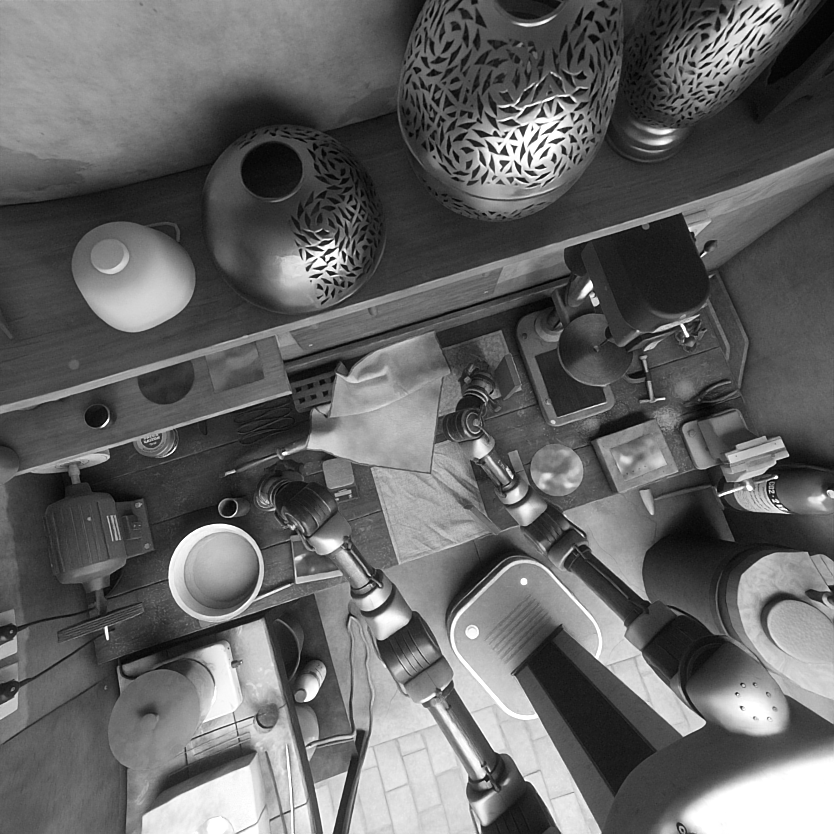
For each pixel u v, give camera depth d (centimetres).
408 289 55.1
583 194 56.7
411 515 127.6
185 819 117.0
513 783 87.9
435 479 129.0
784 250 146.3
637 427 127.1
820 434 153.6
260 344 87.3
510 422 131.5
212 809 117.1
